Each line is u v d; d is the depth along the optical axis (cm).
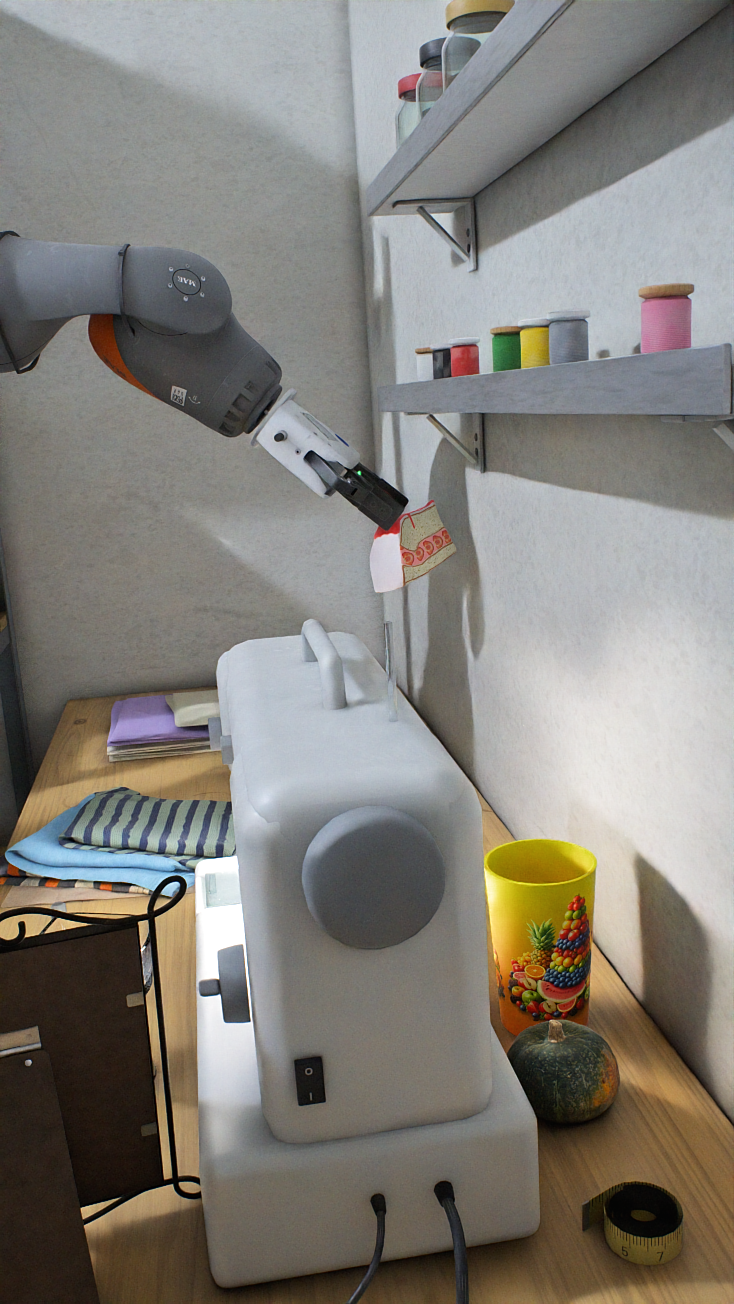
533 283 92.9
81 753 153.5
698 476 65.9
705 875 70.4
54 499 176.3
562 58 63.9
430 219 108.2
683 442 67.5
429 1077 56.7
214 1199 55.9
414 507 153.1
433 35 117.9
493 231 103.0
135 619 182.4
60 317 106.6
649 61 65.7
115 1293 58.8
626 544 78.1
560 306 86.9
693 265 64.0
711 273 61.9
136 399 174.9
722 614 64.6
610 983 85.9
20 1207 55.6
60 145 165.3
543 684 101.1
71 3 161.5
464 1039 56.5
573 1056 68.7
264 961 54.3
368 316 175.3
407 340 146.9
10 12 160.5
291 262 174.0
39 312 106.2
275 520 182.4
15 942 53.5
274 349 176.5
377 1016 55.4
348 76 169.3
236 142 169.0
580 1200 63.3
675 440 68.6
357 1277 58.8
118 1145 61.3
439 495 136.7
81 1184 61.8
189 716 154.3
